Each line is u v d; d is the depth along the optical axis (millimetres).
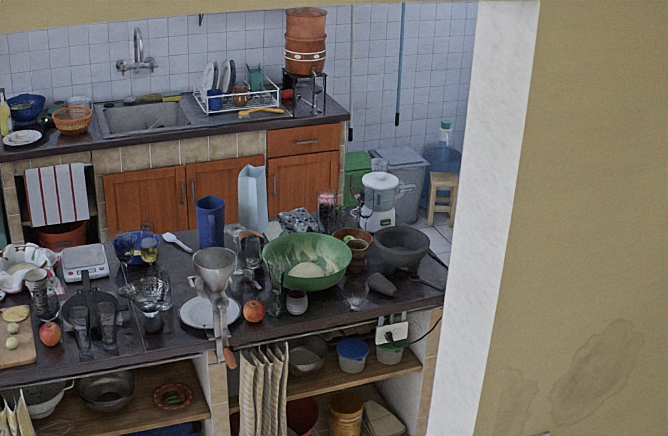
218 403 2515
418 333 2823
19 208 3662
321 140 4081
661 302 1338
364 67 4652
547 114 1039
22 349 2171
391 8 4542
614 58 1042
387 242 2743
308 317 2442
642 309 1323
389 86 4777
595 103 1064
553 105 1036
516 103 1041
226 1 802
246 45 4303
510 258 1132
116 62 4052
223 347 2256
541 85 1013
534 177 1080
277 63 4425
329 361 2816
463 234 1232
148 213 3883
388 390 3172
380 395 3253
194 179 3893
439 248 4607
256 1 815
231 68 4148
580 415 1394
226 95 3926
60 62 3926
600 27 1008
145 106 4081
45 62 3892
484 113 1122
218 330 2300
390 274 2690
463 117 5095
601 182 1138
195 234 2885
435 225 4865
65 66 3947
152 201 3862
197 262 2236
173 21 4076
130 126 4090
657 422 1530
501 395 1270
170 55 4156
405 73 4779
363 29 4536
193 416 2512
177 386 2616
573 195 1127
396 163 4636
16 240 3675
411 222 4862
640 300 1309
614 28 1019
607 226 1187
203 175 3910
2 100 3554
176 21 4082
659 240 1257
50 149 3517
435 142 5098
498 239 1135
